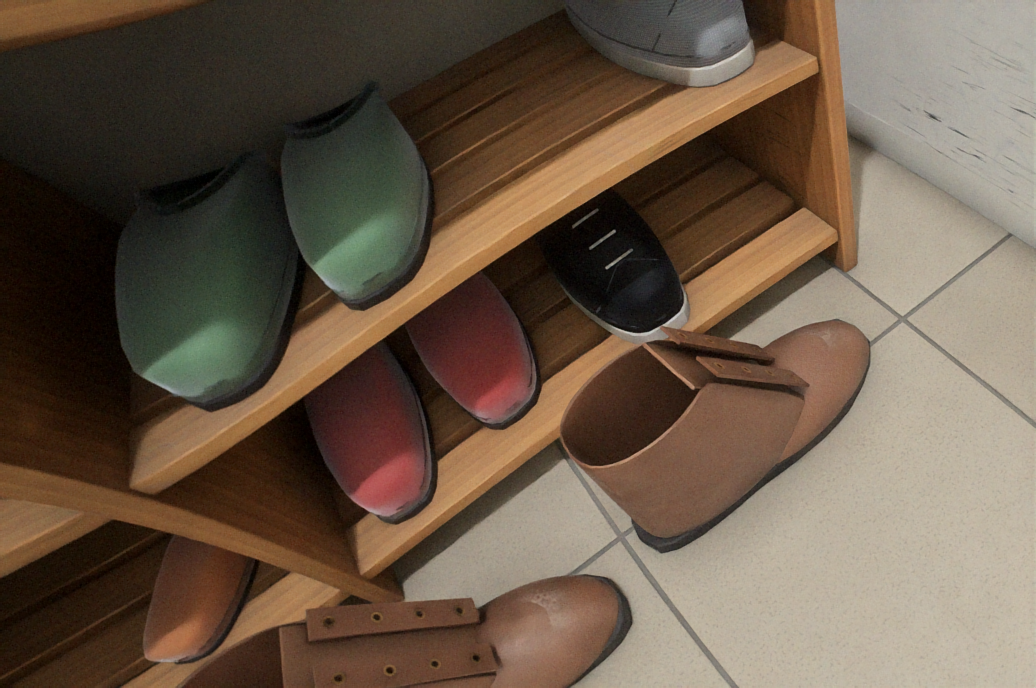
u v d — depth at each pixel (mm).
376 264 338
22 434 263
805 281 663
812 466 542
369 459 451
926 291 642
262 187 376
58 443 273
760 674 445
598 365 548
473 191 408
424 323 520
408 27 510
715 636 464
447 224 390
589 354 556
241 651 323
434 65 550
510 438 511
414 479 461
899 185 738
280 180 428
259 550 360
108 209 435
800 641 458
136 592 447
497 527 528
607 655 454
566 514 532
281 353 335
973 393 570
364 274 335
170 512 306
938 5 547
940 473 528
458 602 412
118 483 285
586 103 457
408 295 354
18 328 299
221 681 323
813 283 660
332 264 322
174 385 293
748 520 518
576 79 483
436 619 388
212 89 435
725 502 493
